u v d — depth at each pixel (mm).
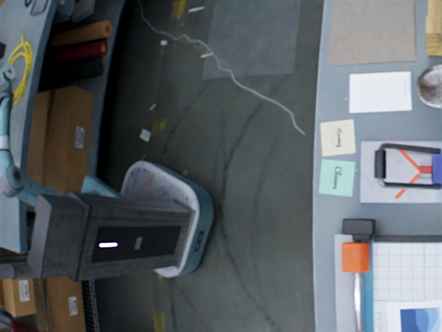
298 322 1787
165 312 1772
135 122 1904
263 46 1960
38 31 1038
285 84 1934
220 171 1875
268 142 1896
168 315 1771
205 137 1897
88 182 1257
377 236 930
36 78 1044
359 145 989
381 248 933
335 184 976
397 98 1002
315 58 1952
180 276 1802
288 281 1813
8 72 963
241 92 1928
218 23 1978
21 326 1155
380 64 1016
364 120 997
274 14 1983
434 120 999
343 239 935
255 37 1966
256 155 1888
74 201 912
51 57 1629
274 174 1877
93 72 1635
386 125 996
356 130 994
